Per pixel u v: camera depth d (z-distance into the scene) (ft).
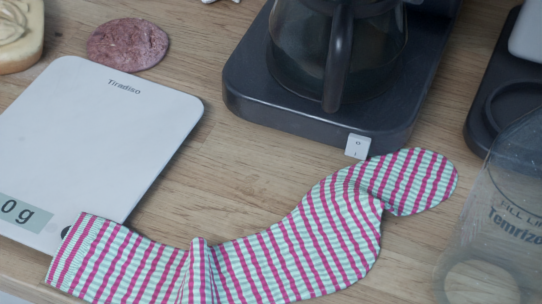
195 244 2.040
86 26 2.759
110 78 2.510
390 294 2.075
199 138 2.424
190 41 2.715
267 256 2.131
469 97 2.555
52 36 2.723
